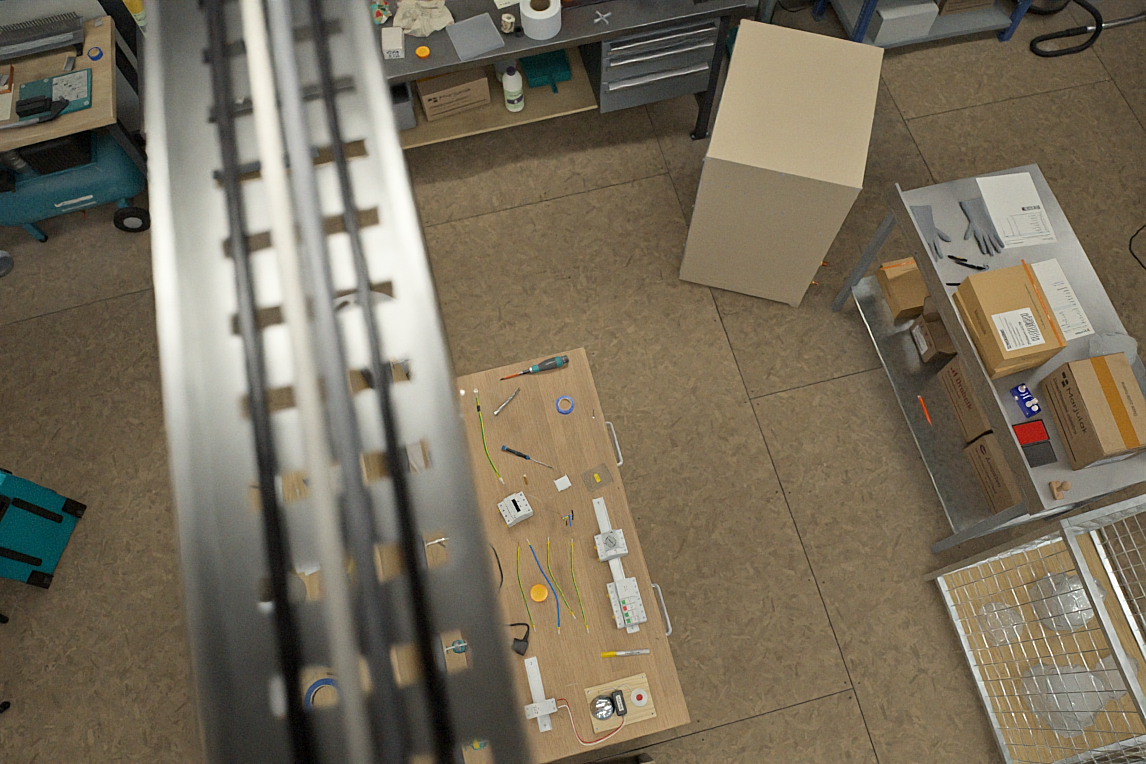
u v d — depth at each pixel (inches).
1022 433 102.17
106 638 127.72
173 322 24.45
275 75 30.64
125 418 140.98
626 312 146.82
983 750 119.93
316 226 27.22
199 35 31.46
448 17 125.79
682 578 129.82
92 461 138.27
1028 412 102.66
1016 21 162.85
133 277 150.92
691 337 144.85
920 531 131.94
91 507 135.39
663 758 120.57
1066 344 99.68
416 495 24.78
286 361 26.43
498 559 97.85
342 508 24.67
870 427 138.35
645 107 162.95
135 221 151.04
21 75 126.42
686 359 143.34
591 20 126.34
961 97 162.92
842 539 131.67
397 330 26.77
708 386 141.45
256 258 27.82
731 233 130.90
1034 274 103.20
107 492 136.29
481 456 102.73
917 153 158.10
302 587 94.77
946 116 161.23
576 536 98.92
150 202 156.78
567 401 105.20
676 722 91.36
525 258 151.12
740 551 131.21
